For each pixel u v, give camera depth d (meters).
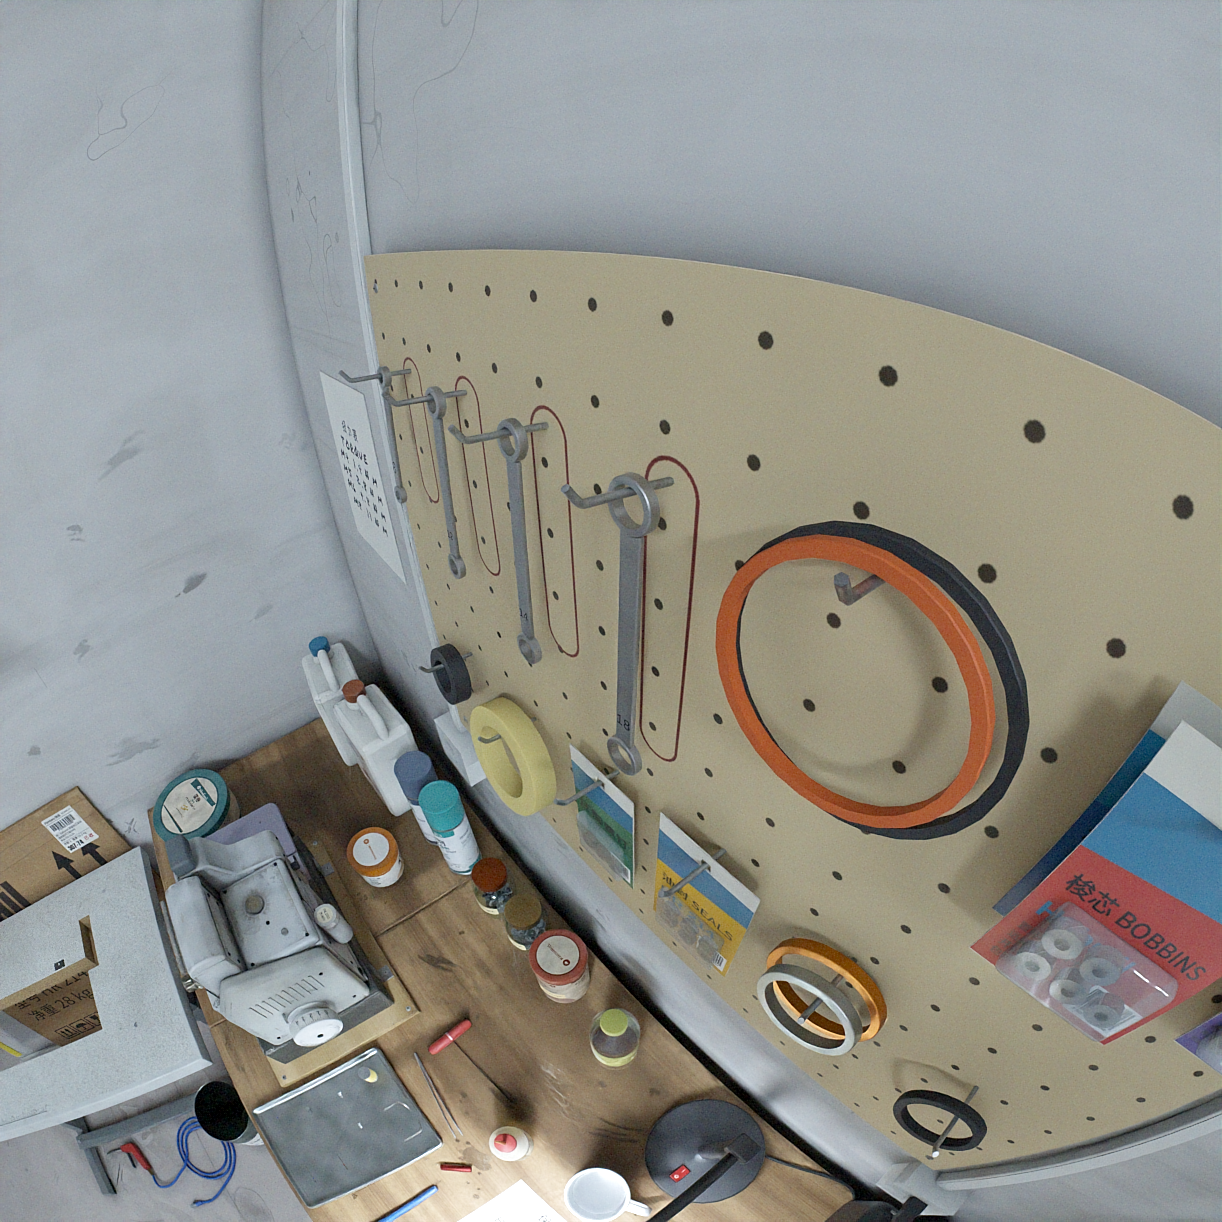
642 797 0.444
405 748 0.994
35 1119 0.413
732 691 0.236
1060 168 0.102
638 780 0.436
